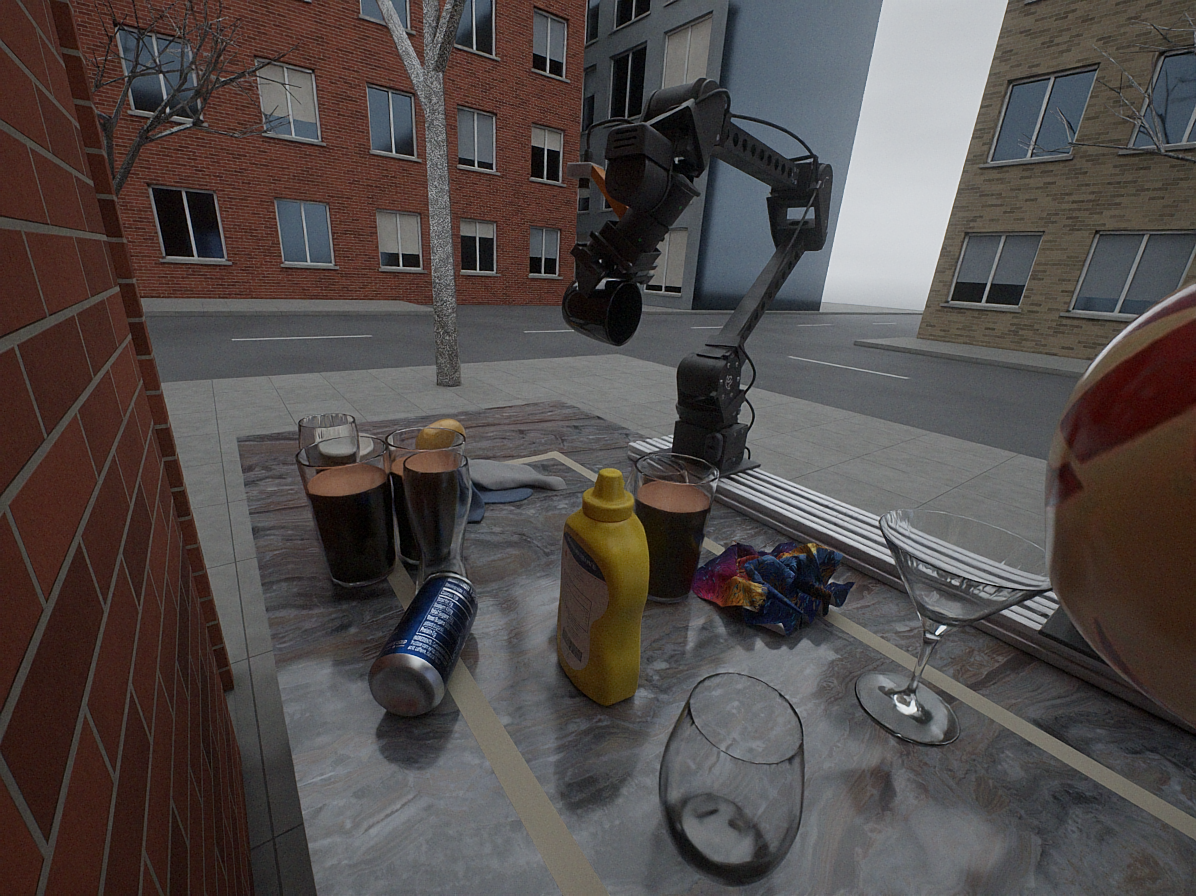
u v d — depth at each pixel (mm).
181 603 791
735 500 775
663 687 432
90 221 671
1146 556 135
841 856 310
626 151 534
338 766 348
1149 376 137
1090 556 155
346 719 384
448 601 436
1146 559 136
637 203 561
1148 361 140
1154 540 132
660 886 290
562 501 770
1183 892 298
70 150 629
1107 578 151
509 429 1098
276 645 453
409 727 381
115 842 331
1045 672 473
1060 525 169
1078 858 315
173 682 613
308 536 633
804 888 292
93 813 307
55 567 329
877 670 465
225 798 817
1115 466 142
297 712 387
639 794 341
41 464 340
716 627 511
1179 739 406
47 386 382
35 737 257
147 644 526
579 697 417
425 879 286
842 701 428
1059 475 167
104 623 403
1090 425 153
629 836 315
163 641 606
